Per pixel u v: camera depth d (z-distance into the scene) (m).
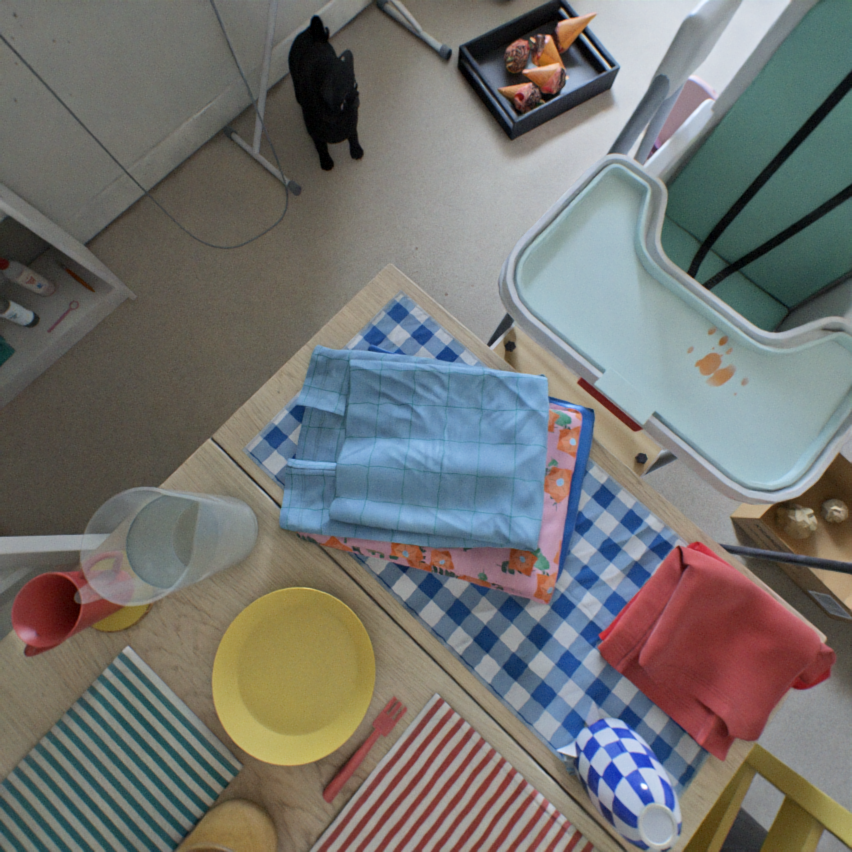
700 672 0.465
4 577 1.121
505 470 0.476
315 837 0.447
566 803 0.454
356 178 1.435
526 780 0.458
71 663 0.476
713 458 0.504
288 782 0.456
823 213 0.604
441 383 0.509
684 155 0.637
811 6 0.498
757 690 0.454
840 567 0.724
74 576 0.411
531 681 0.475
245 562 0.497
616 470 0.520
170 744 0.459
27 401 1.288
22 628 0.401
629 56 1.533
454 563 0.472
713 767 0.461
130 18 1.094
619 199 0.581
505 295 0.556
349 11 1.528
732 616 0.465
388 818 0.448
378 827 0.447
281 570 0.496
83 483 1.244
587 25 1.558
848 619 1.121
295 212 1.410
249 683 0.469
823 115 0.539
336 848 0.441
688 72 0.553
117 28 1.088
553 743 0.463
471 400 0.507
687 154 0.663
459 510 0.481
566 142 1.466
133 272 1.368
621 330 0.546
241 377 1.306
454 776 0.454
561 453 0.488
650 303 0.553
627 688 0.475
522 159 1.453
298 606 0.484
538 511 0.466
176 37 1.198
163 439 1.269
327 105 1.160
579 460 0.500
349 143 1.415
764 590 0.496
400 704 0.465
